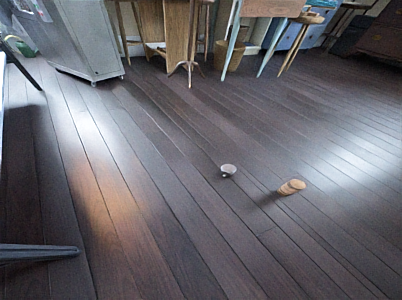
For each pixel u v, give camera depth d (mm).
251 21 1739
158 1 1319
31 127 869
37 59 1470
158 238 544
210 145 855
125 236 542
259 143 887
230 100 1177
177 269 490
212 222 589
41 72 1303
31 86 1150
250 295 460
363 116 1134
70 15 842
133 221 576
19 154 745
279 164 793
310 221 612
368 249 558
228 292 461
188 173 727
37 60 1455
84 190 644
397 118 1142
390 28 1631
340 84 1480
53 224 554
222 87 1307
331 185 728
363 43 1820
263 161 801
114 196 635
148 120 967
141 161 758
